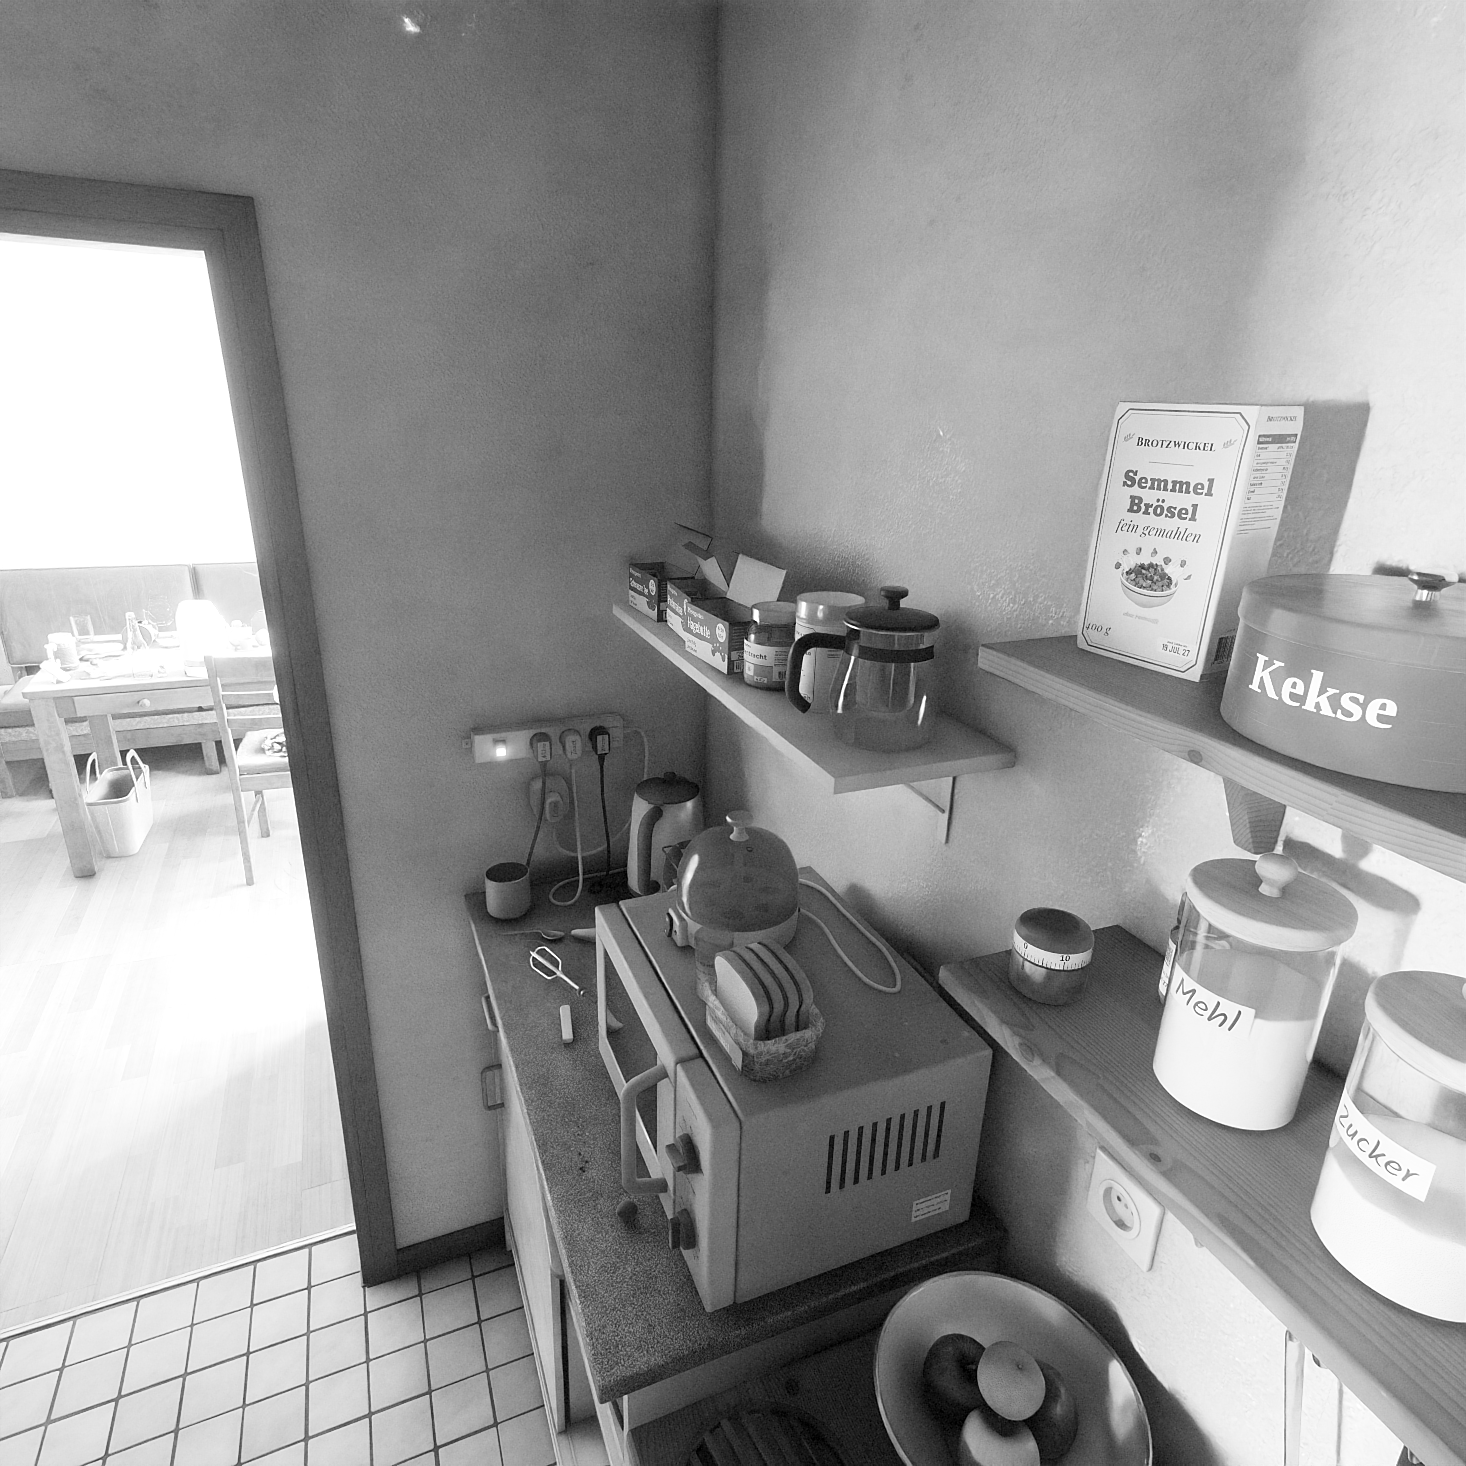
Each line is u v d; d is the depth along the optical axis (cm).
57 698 335.7
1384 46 60.8
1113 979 80.8
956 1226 112.0
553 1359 158.6
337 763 164.0
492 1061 197.2
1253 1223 57.9
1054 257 87.9
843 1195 101.0
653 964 115.9
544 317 152.6
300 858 375.1
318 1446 173.6
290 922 332.0
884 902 130.6
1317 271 65.8
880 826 129.2
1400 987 53.5
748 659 117.5
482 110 140.3
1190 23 72.9
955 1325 100.6
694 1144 96.1
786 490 144.2
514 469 158.7
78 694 335.8
